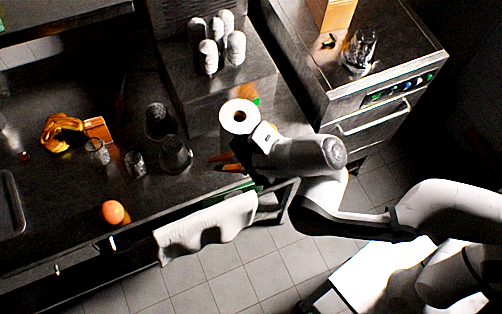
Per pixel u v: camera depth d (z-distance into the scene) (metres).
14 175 1.441
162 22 1.340
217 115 1.448
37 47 1.483
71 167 1.462
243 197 1.502
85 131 1.523
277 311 2.151
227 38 1.275
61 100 1.574
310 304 1.895
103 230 1.373
